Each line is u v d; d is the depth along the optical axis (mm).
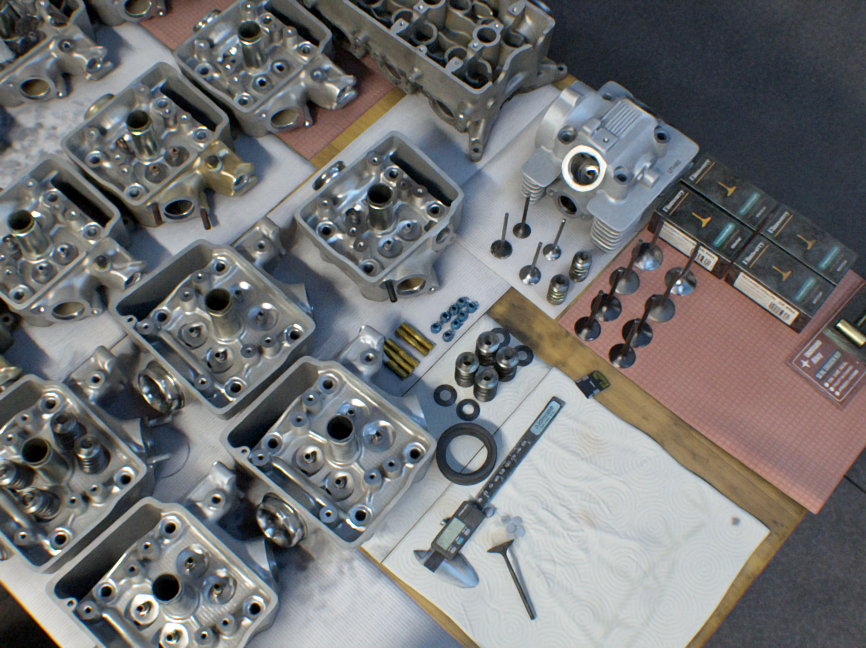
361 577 1096
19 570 1089
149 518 1080
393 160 1260
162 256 1244
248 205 1275
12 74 1280
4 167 1290
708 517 1130
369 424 1099
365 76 1358
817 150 2244
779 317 1223
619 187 1197
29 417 1068
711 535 1122
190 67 1290
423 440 1089
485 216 1276
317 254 1250
